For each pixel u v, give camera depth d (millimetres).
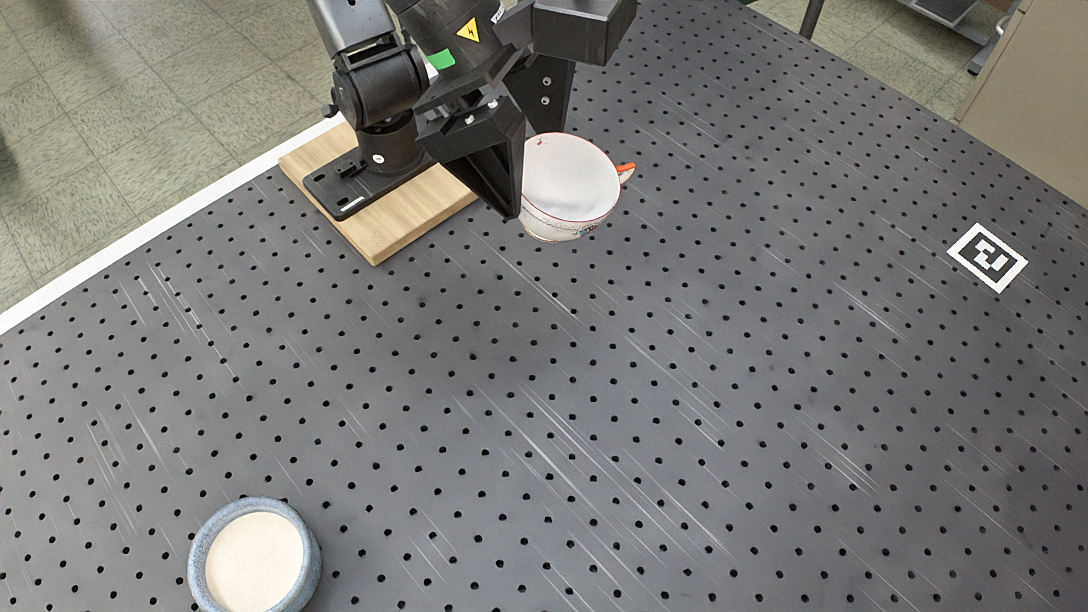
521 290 644
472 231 685
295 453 555
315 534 517
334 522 522
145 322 630
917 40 2071
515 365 599
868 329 614
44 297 652
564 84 489
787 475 537
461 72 428
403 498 533
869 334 610
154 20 2198
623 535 514
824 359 597
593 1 368
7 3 2339
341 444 559
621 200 706
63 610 480
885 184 717
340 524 521
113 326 628
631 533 515
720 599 485
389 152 668
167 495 534
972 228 681
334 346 612
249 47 2080
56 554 504
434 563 504
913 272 650
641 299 636
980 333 609
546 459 550
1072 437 546
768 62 838
